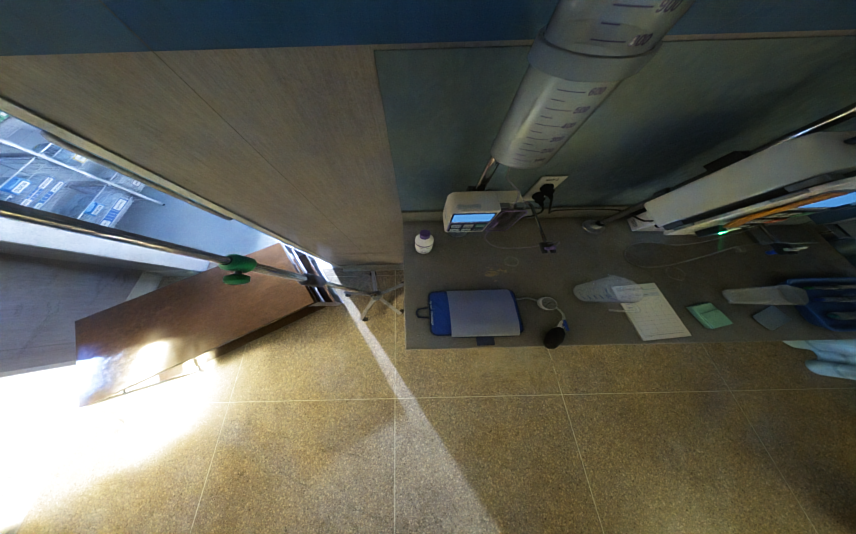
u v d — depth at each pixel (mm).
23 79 259
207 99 290
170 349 938
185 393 1220
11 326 990
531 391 1197
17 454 1108
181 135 348
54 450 1113
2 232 803
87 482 1054
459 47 237
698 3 207
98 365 913
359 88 280
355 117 323
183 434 1134
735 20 221
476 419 1143
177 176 454
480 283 601
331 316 1407
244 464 1075
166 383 1245
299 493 1023
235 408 1184
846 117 277
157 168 427
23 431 1152
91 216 1450
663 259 626
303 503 1007
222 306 1023
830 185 261
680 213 408
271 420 1156
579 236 667
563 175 480
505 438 1105
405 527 967
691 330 535
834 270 602
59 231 933
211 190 510
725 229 380
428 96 290
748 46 241
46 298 1087
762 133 371
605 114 325
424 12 209
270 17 210
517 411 1156
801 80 281
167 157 397
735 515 967
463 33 226
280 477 1050
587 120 335
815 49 246
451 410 1163
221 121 324
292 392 1214
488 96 292
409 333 543
